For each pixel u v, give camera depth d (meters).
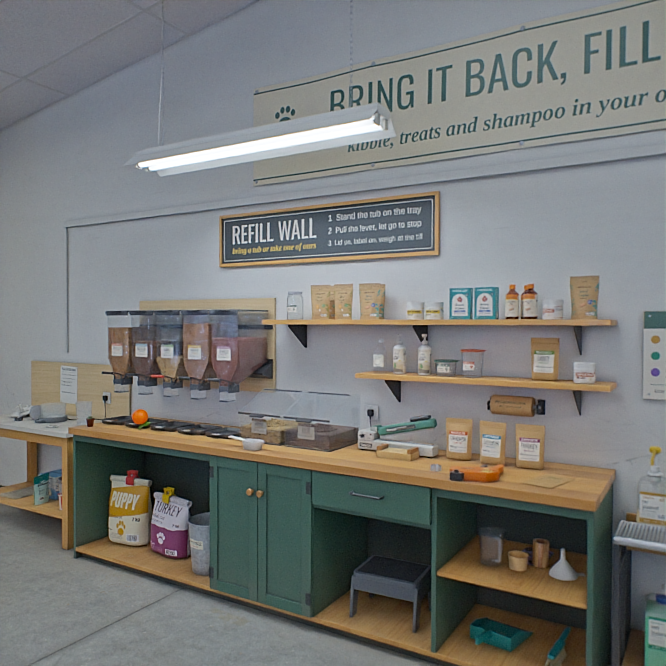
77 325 4.898
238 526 3.297
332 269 3.677
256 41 3.943
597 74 2.896
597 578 2.503
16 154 5.282
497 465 2.813
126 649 2.907
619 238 2.873
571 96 2.956
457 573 2.722
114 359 4.190
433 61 3.316
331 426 3.456
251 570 3.247
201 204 4.167
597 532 2.486
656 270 2.797
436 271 3.340
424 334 3.214
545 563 2.782
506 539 3.150
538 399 3.066
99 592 3.523
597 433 2.935
